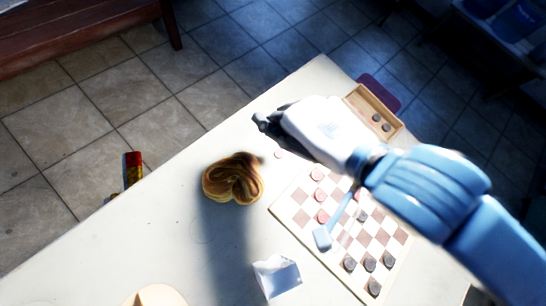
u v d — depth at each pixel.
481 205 0.200
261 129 0.378
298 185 0.558
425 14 2.223
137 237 0.455
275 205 0.528
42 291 0.396
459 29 2.116
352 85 0.733
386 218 0.577
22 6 0.984
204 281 0.453
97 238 0.440
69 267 0.415
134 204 0.475
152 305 0.401
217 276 0.460
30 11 0.984
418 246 0.579
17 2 0.983
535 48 1.659
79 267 0.419
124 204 0.471
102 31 1.085
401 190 0.202
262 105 0.632
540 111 2.062
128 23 1.146
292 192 0.548
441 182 0.187
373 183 0.249
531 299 0.215
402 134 0.704
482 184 0.184
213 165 0.503
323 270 0.509
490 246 0.199
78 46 1.059
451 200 0.184
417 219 0.187
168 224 0.475
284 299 0.471
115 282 0.422
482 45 2.070
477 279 0.213
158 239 0.462
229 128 0.585
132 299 0.416
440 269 0.570
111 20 1.070
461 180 0.184
